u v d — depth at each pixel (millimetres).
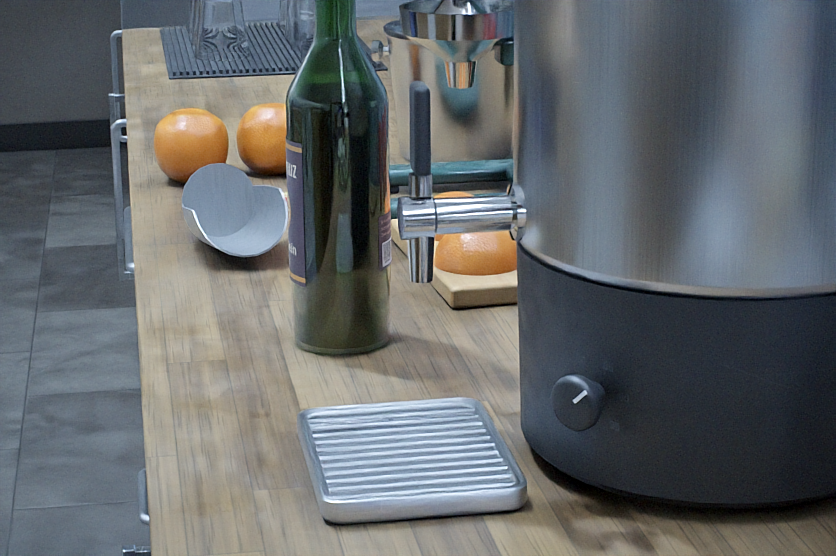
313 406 1161
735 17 887
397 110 1848
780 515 986
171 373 1226
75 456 3413
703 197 917
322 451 1054
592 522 981
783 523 975
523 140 1001
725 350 941
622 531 969
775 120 901
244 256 1460
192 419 1140
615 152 932
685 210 921
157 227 1606
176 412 1153
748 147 906
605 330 967
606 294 960
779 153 906
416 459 1039
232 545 957
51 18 5972
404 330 1312
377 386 1197
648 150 921
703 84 900
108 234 5002
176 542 961
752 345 939
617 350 965
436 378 1211
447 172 1719
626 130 925
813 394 954
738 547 947
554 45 950
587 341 978
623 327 959
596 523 980
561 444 1016
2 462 3385
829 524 973
